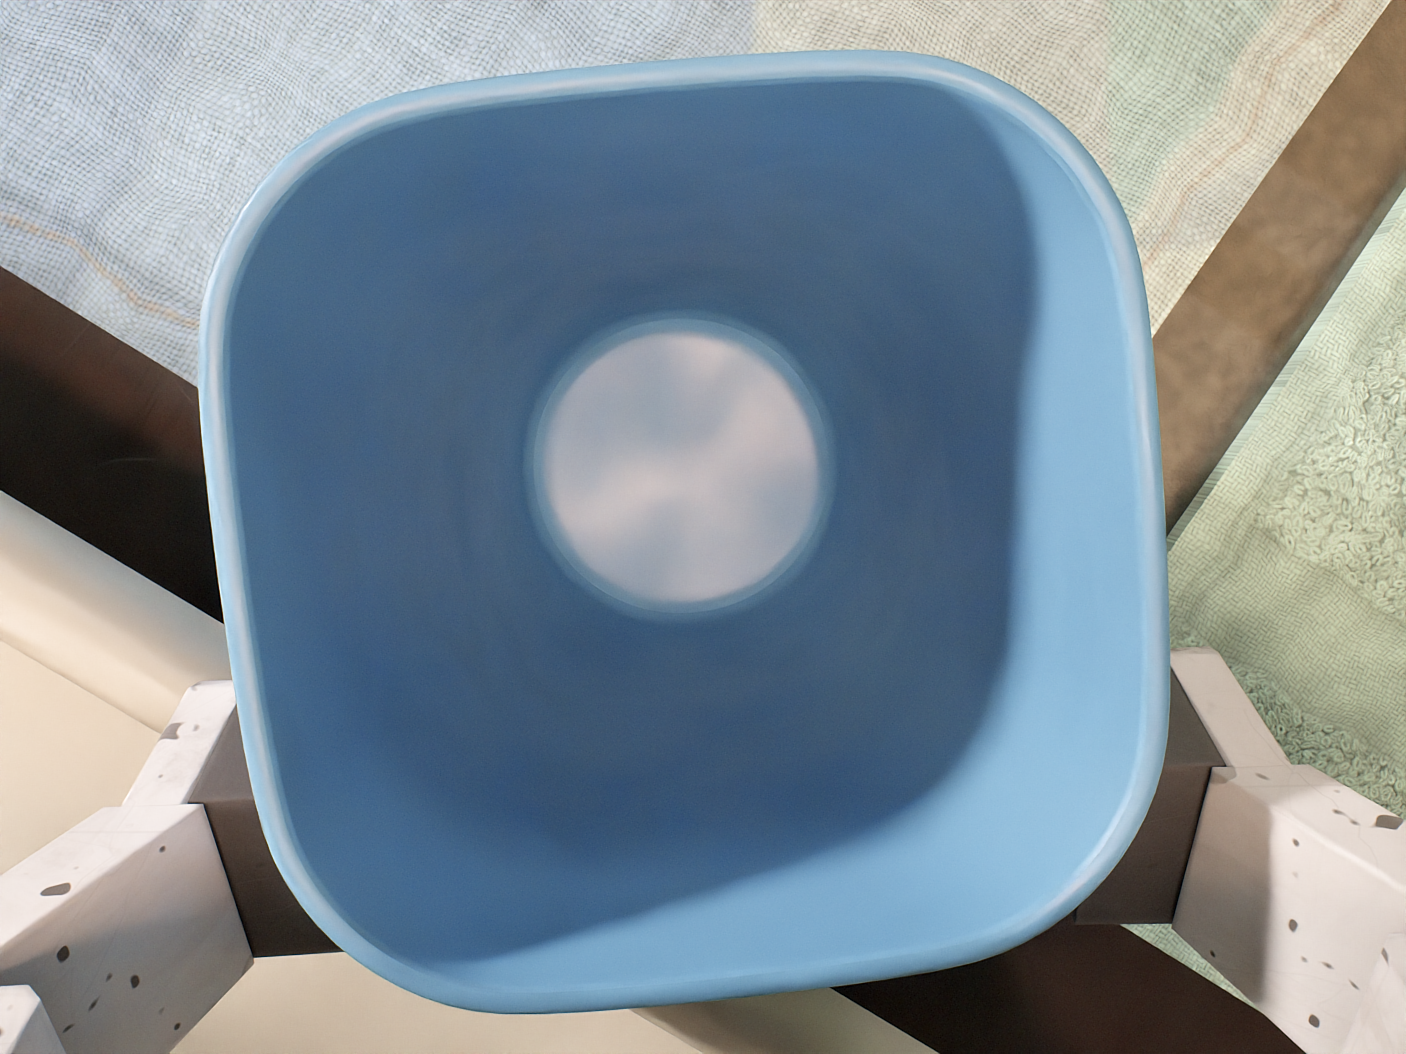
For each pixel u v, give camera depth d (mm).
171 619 124
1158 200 179
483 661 129
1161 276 180
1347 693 184
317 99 173
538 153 88
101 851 85
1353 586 183
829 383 167
